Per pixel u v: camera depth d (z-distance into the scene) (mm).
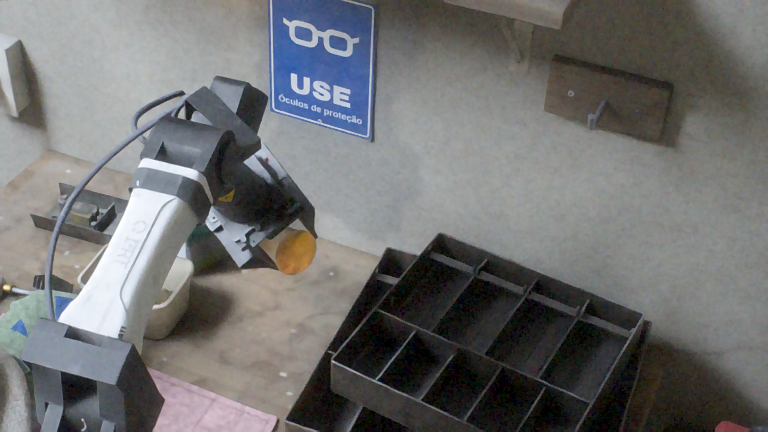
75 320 1016
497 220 1548
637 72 1339
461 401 1387
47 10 1679
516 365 1433
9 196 1746
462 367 1410
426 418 1329
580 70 1347
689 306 1495
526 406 1384
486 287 1537
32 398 1396
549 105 1391
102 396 1013
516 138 1461
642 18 1299
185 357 1506
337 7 1460
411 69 1469
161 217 1070
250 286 1613
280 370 1494
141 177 1092
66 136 1814
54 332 1008
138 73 1673
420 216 1600
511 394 1391
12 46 1723
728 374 1530
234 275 1629
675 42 1299
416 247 1636
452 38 1418
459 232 1587
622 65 1342
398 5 1424
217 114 1171
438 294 1524
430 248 1522
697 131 1349
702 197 1396
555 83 1371
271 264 1334
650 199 1428
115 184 1777
